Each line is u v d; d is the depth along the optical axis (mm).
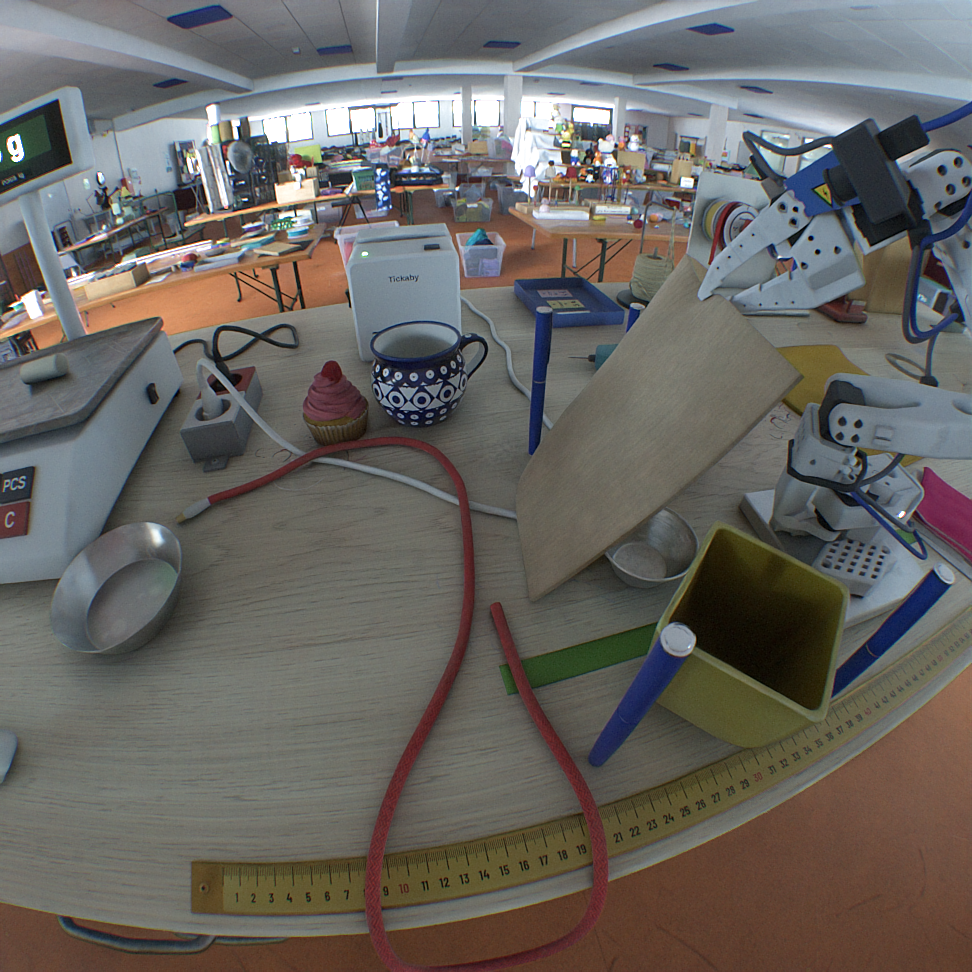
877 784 800
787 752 207
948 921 479
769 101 8342
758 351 209
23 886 121
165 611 260
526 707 244
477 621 289
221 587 302
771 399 196
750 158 193
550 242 4716
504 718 239
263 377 542
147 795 184
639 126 19830
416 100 17322
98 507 318
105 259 6514
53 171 311
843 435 228
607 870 167
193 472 401
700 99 9040
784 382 192
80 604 266
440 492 373
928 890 552
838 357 600
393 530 349
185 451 426
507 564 325
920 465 408
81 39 2031
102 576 292
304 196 3060
